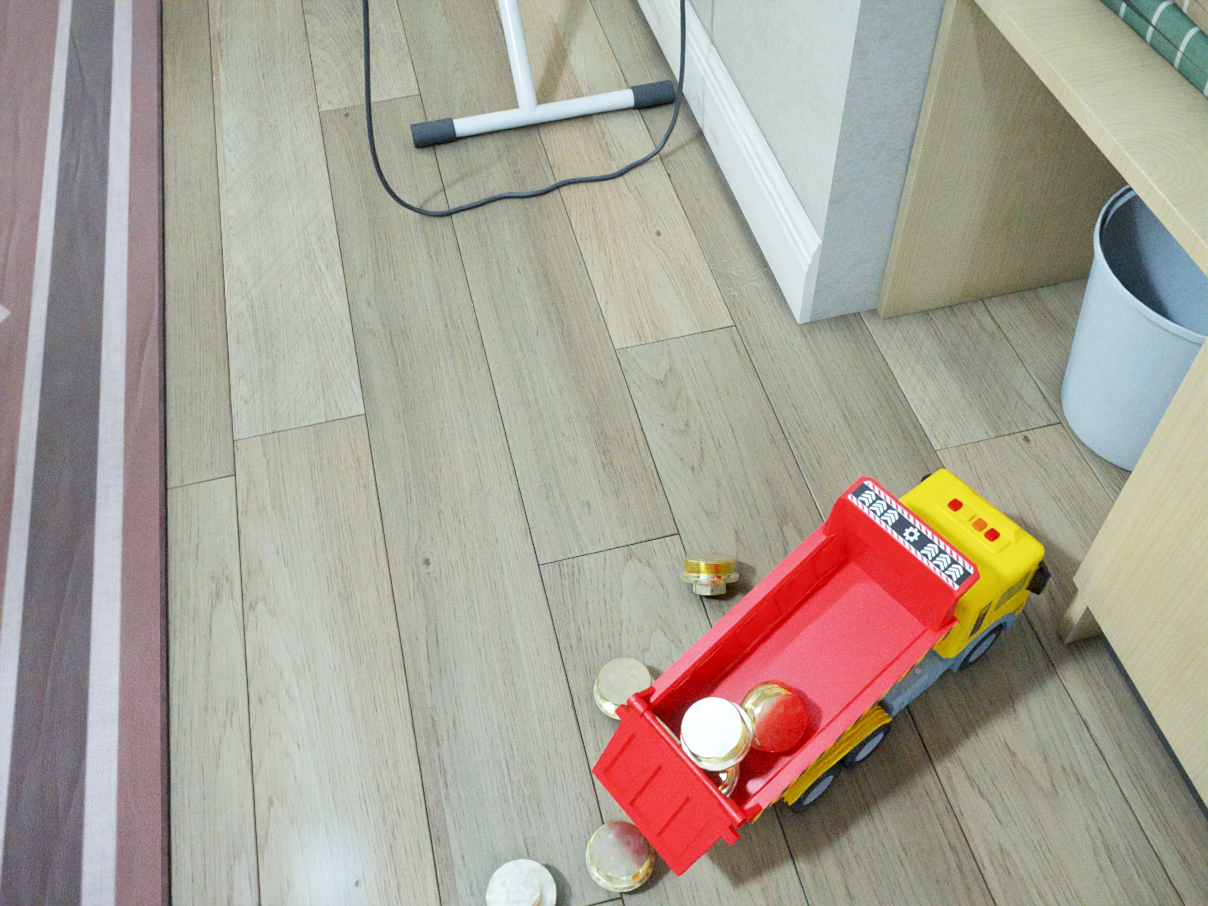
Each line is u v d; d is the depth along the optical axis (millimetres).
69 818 1019
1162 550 878
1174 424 831
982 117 1165
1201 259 809
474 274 1447
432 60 1745
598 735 1058
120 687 1098
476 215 1518
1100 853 976
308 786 1036
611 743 941
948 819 998
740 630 957
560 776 1034
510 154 1596
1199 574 839
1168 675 905
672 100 1645
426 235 1497
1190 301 1265
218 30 1817
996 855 978
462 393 1324
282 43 1788
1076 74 931
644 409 1300
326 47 1777
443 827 1009
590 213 1513
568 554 1182
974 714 1058
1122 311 1084
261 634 1136
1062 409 1279
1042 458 1238
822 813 1005
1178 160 859
